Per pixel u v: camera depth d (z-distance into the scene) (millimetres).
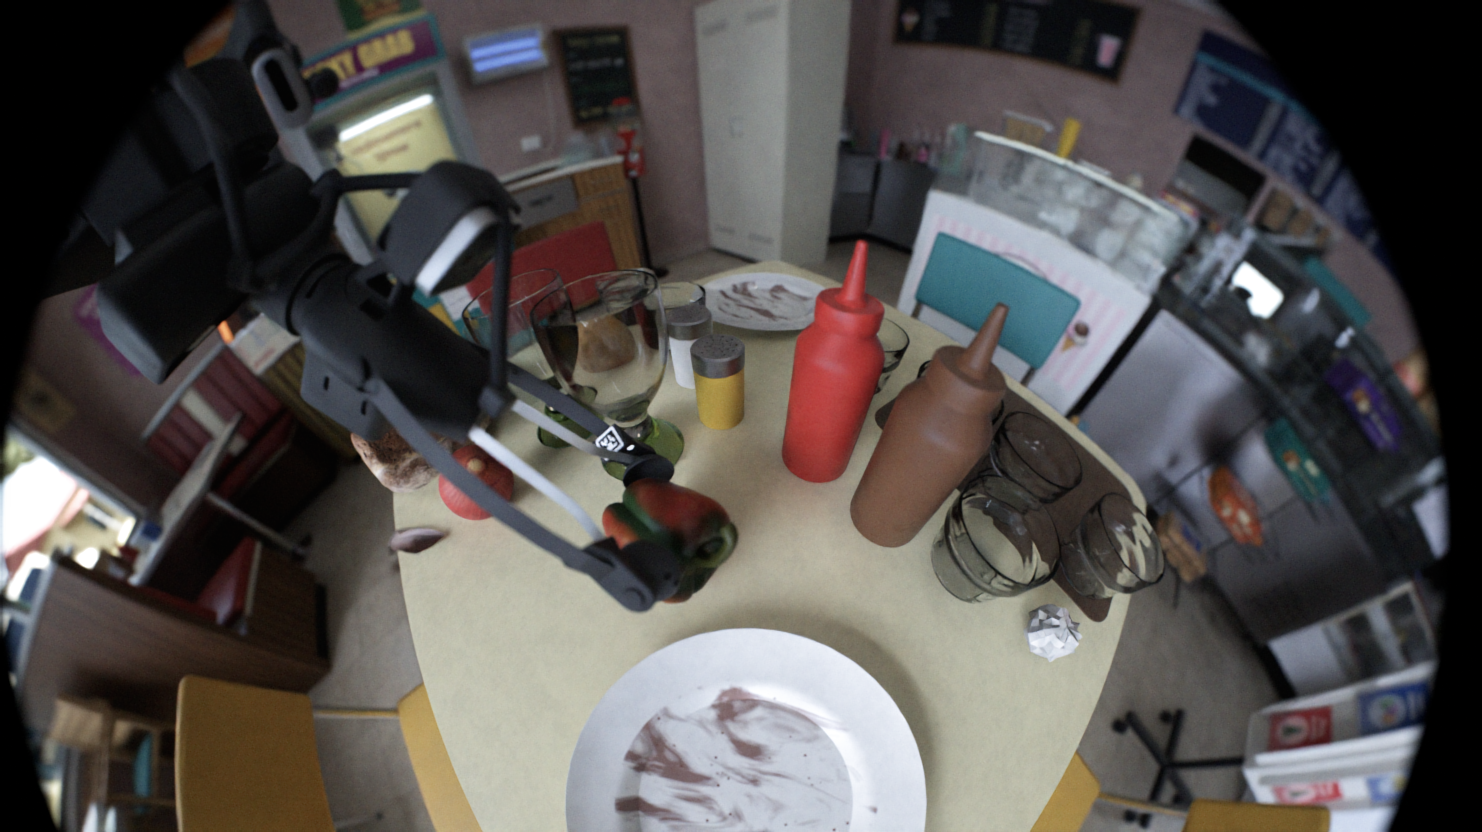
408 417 101
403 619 991
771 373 378
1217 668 654
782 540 270
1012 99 1100
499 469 257
